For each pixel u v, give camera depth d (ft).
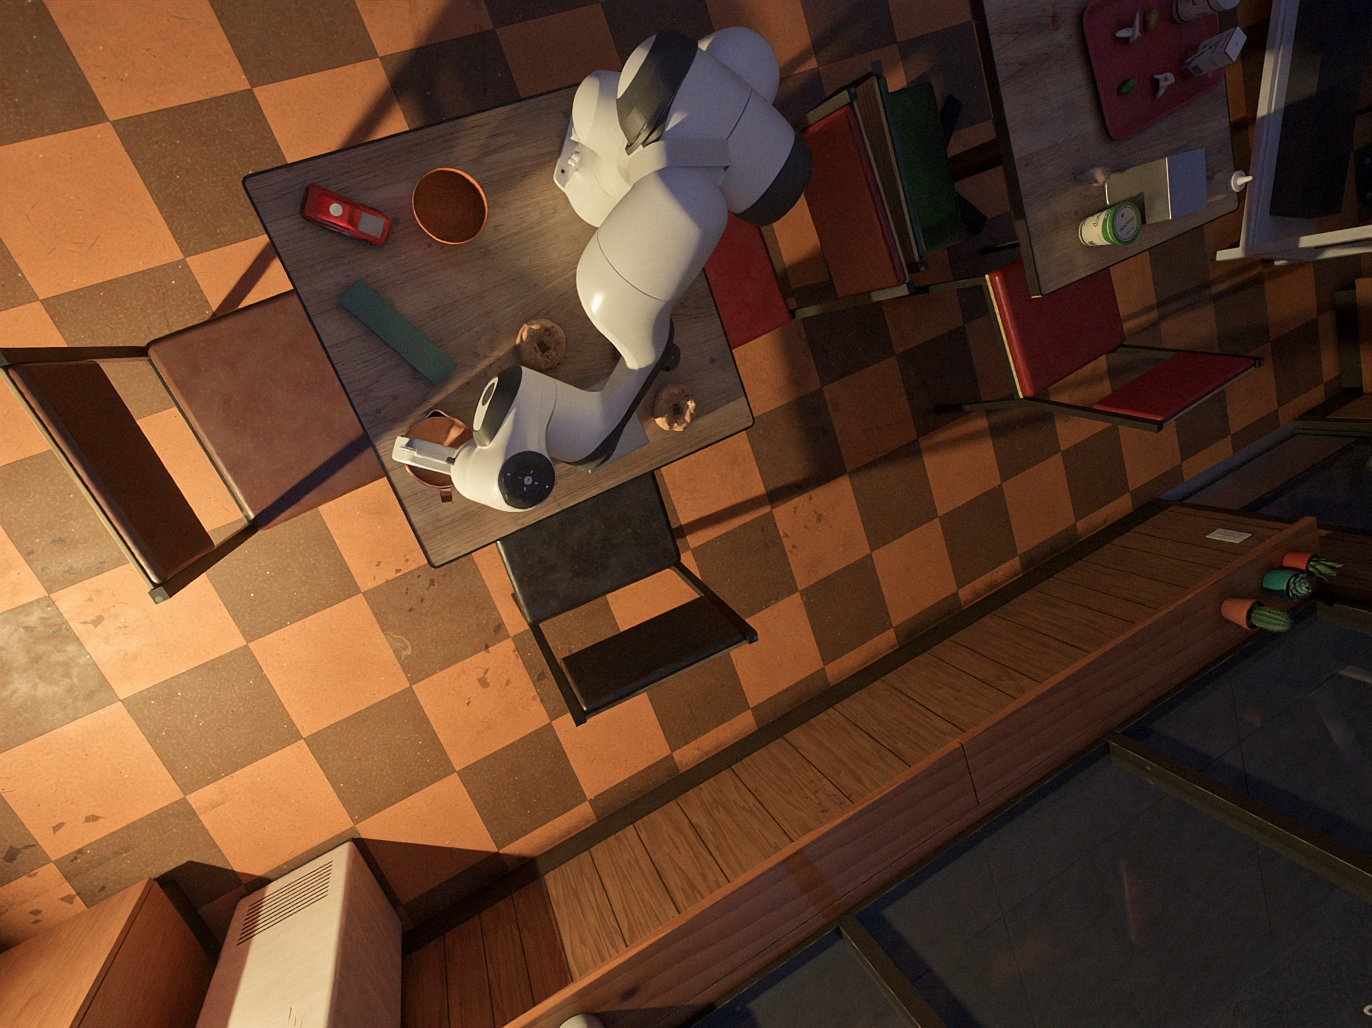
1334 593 7.346
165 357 4.571
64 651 5.922
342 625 6.628
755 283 5.874
